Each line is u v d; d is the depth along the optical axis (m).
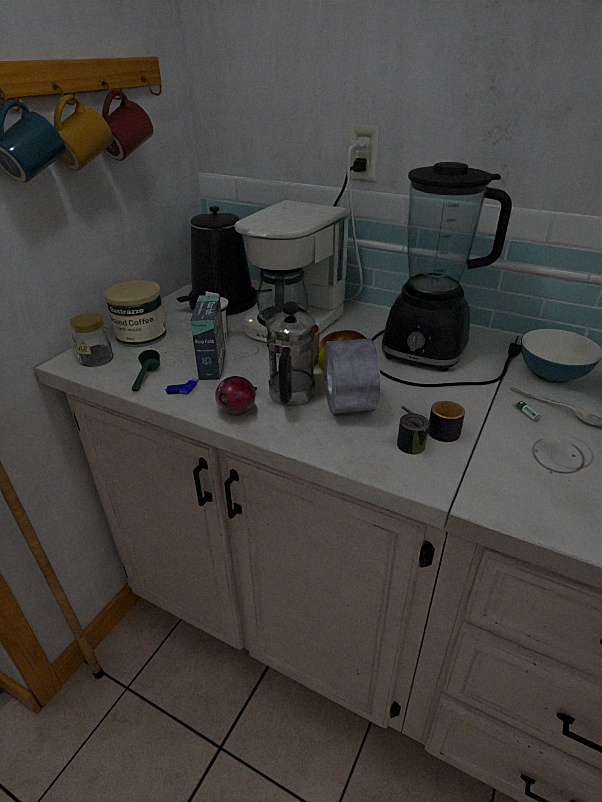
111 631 1.570
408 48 1.023
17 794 1.229
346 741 1.318
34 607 1.287
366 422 0.929
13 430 1.099
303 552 1.028
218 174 1.374
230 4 1.139
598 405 0.968
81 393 1.059
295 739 1.322
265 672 1.465
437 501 0.768
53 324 1.118
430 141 1.090
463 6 0.948
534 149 1.010
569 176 1.005
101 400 1.036
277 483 0.941
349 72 1.096
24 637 1.260
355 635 1.095
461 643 0.927
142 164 1.220
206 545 1.200
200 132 1.336
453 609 0.920
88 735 1.334
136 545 1.380
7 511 1.140
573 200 1.022
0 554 1.154
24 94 0.916
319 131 1.190
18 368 1.071
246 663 1.486
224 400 0.906
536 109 0.975
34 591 1.273
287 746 1.309
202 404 0.980
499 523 0.732
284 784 1.242
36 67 0.922
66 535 1.319
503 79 0.976
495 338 1.190
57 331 1.132
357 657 1.137
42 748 1.310
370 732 1.334
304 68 1.135
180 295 1.408
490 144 1.041
